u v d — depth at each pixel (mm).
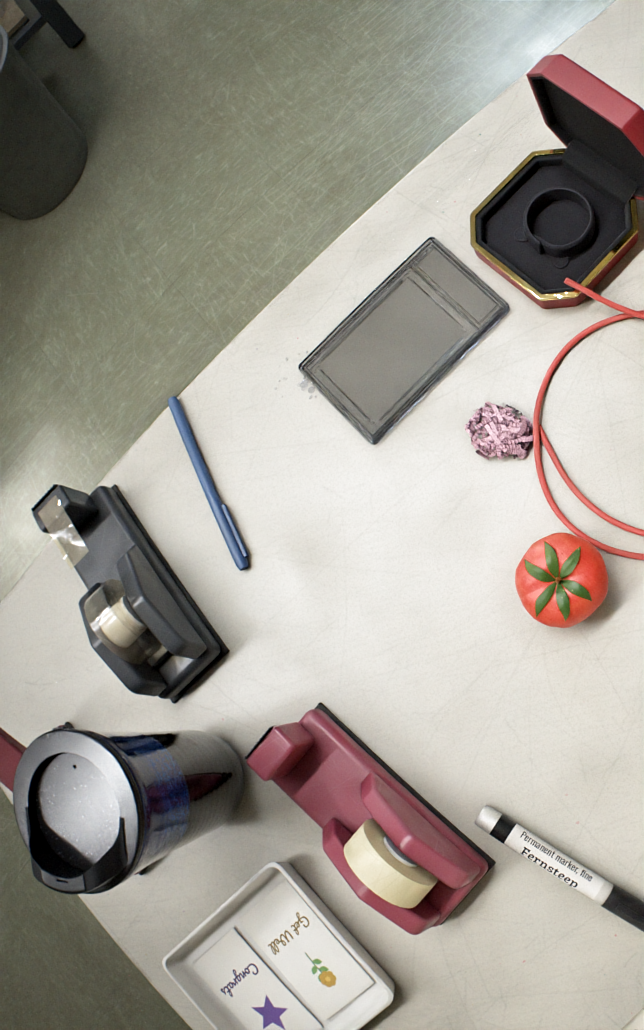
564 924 513
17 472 1494
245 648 546
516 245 584
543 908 515
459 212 602
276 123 1626
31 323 1554
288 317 589
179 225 1586
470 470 567
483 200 584
